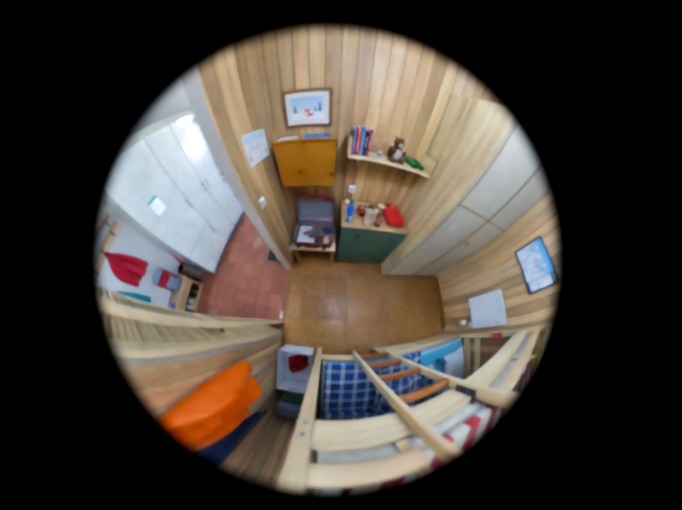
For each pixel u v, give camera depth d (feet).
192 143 1.969
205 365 0.854
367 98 1.193
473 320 2.438
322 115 1.645
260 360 2.373
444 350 2.625
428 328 4.299
